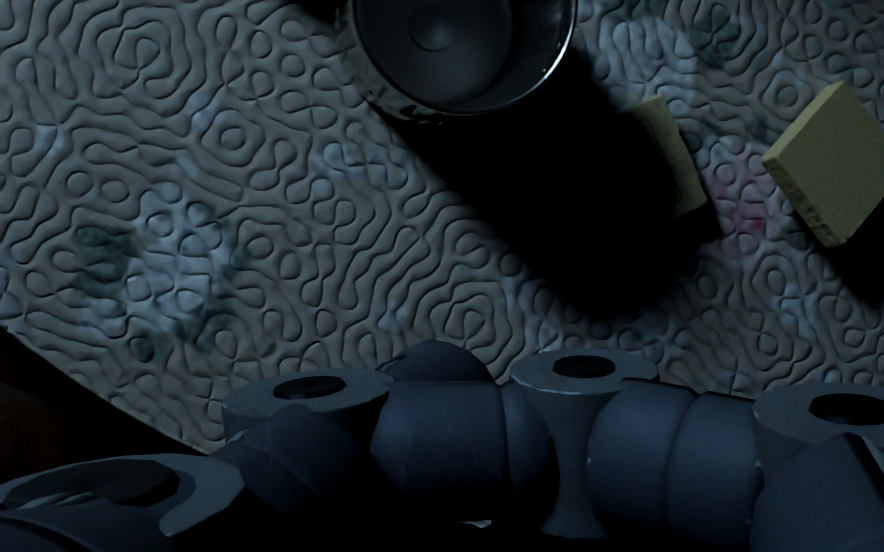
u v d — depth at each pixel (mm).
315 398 110
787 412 97
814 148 466
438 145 455
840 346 498
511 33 452
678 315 481
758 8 480
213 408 444
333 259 450
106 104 428
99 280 432
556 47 401
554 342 471
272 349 447
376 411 109
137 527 68
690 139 477
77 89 426
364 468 104
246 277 443
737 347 488
